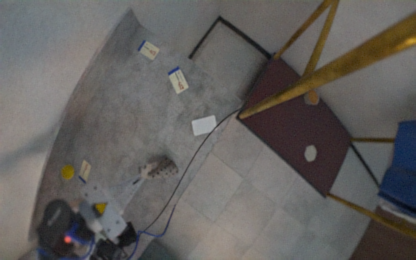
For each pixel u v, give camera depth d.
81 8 0.320
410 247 0.604
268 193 1.392
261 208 1.387
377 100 0.743
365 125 1.006
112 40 0.492
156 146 0.557
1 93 0.204
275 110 1.177
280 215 1.385
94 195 0.286
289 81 1.185
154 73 0.565
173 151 0.557
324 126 1.174
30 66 0.263
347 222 1.377
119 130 0.559
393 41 0.115
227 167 1.399
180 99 0.562
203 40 1.408
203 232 1.380
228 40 1.435
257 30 1.220
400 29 0.097
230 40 1.435
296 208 1.386
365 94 0.813
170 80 0.564
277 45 1.200
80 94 0.488
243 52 1.432
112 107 0.561
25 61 0.242
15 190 0.333
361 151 1.287
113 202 0.306
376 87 0.690
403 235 0.774
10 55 0.193
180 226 1.382
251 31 1.283
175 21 0.824
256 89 1.182
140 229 0.547
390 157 0.605
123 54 0.568
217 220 1.384
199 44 1.381
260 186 1.394
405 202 0.351
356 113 1.019
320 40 0.408
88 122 0.559
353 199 1.386
